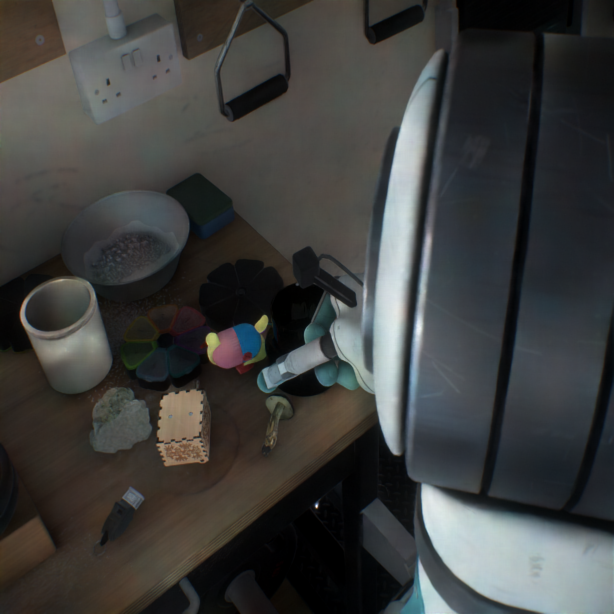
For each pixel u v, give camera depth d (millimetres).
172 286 1072
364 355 187
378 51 1427
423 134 159
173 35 1086
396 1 1394
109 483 869
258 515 851
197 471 871
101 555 812
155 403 939
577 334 144
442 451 165
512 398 152
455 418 158
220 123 1271
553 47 165
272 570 1368
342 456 964
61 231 1176
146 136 1191
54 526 839
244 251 1108
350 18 1343
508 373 150
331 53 1354
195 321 1021
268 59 1271
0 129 1035
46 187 1122
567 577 194
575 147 146
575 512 176
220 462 877
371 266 174
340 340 643
